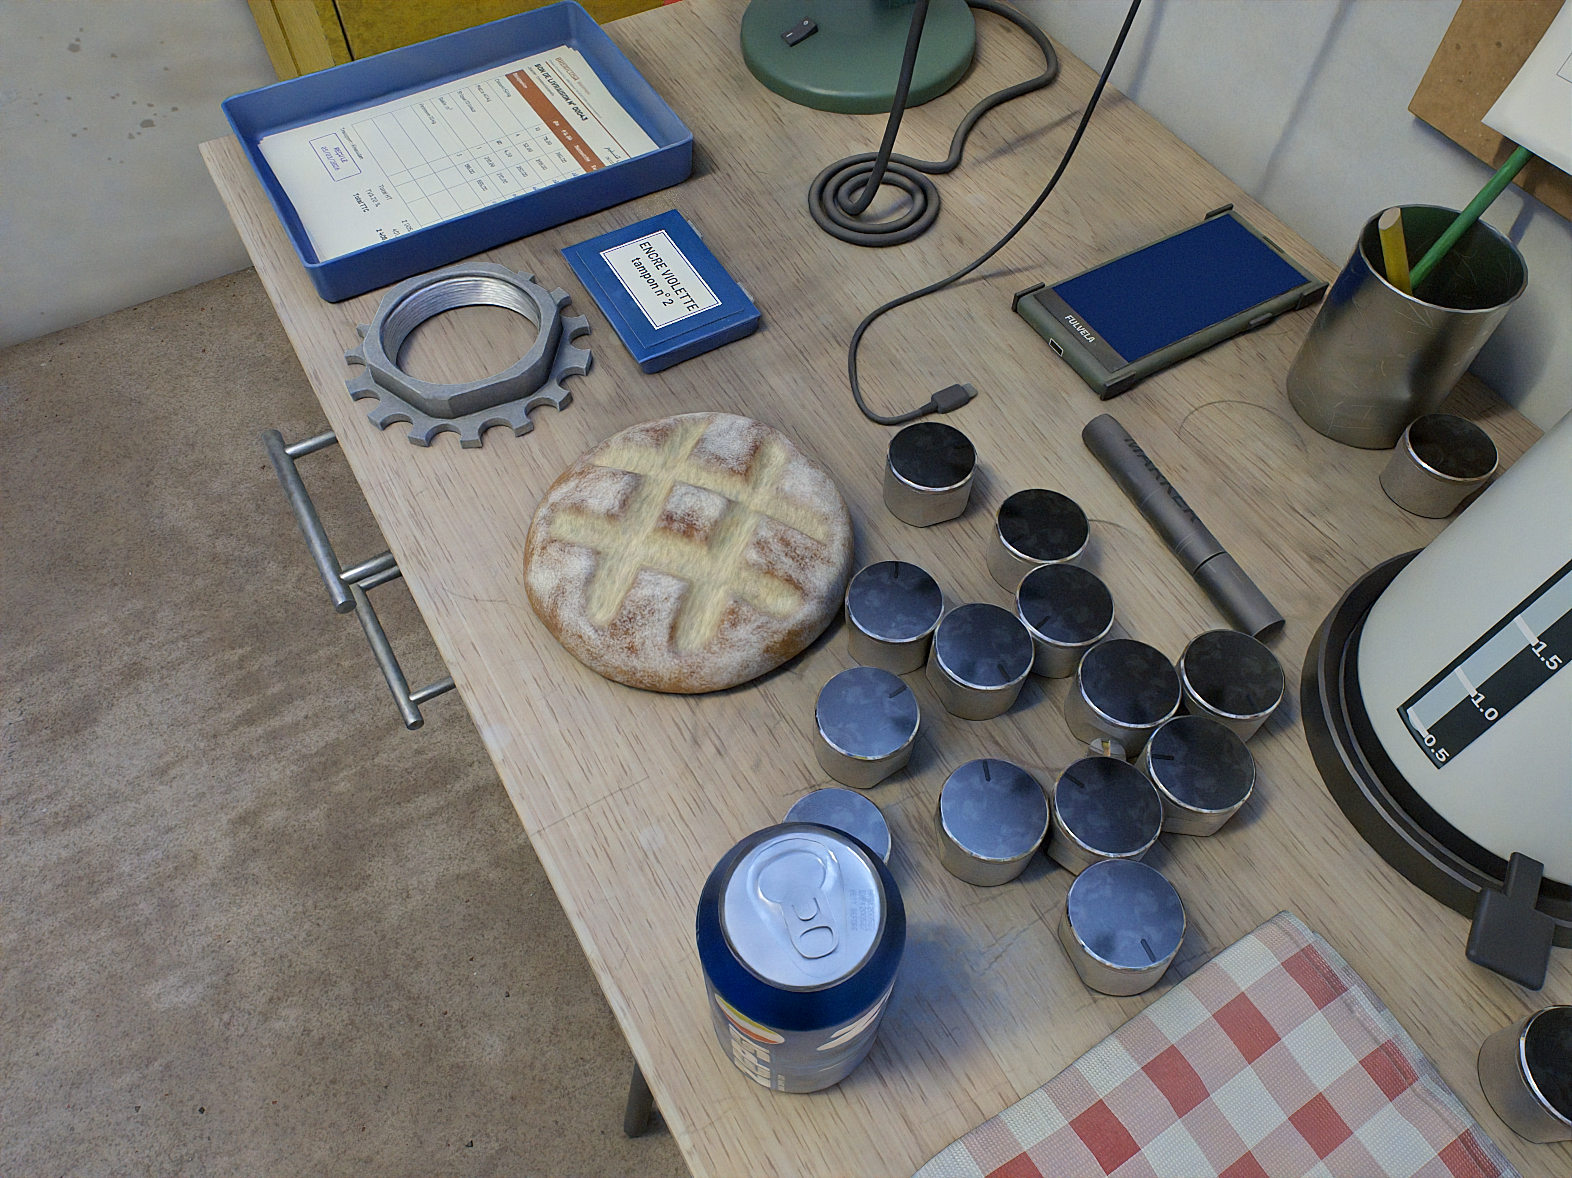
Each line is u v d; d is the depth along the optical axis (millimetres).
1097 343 603
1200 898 451
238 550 1464
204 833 1253
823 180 687
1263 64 652
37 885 1218
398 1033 1140
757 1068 377
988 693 470
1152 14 708
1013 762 482
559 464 569
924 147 716
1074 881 423
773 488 511
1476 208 525
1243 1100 402
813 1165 396
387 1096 1108
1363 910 449
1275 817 470
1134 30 726
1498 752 403
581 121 716
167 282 1711
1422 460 537
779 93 743
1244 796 442
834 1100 408
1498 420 594
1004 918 445
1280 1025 414
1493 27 521
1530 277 568
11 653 1375
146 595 1424
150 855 1238
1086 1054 415
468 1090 1112
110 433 1570
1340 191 643
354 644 1389
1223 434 586
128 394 1610
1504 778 406
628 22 789
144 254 1661
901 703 461
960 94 748
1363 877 456
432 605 522
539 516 512
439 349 612
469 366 605
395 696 784
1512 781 404
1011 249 663
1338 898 451
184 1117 1095
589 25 741
